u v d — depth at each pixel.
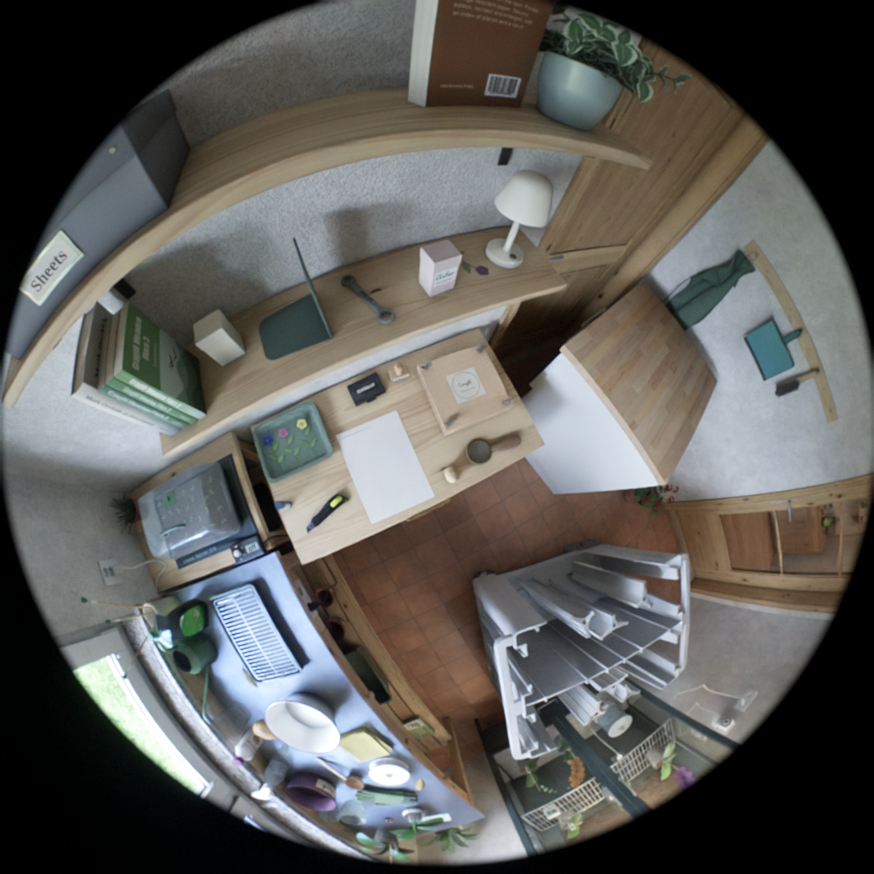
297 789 0.425
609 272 1.296
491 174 0.403
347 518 0.821
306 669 0.642
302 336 0.435
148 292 0.273
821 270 0.316
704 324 1.051
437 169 0.360
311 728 0.565
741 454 1.054
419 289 0.481
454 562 1.580
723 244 0.736
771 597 0.833
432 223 0.481
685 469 1.509
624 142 0.221
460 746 1.214
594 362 0.925
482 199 0.461
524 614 0.882
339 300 0.460
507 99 0.181
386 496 0.849
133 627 0.446
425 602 1.502
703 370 1.016
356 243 0.449
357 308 0.459
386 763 0.537
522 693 0.713
